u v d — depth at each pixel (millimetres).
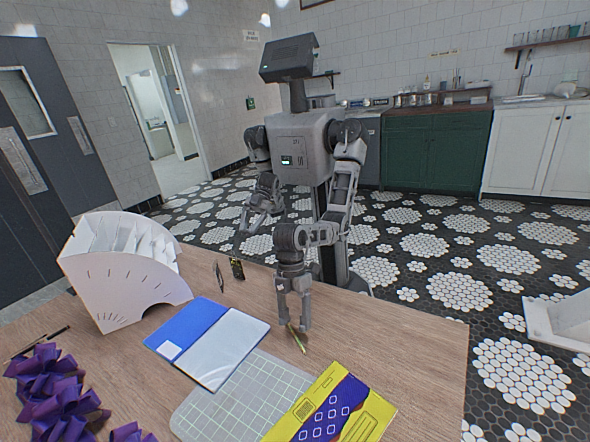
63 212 1867
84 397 550
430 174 2923
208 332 721
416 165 2965
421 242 2286
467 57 2777
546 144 2335
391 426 485
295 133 1013
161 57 5701
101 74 3167
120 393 609
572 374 1225
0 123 1566
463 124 2585
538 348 1351
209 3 4256
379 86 3310
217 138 4732
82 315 862
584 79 2435
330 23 3284
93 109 3145
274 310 772
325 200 1319
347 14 3153
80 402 549
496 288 1732
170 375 632
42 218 1777
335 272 1492
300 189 3797
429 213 2710
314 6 3287
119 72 6361
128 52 5907
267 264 2295
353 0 3064
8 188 1627
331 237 806
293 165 1081
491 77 2750
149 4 3513
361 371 581
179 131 6348
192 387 599
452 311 1618
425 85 2966
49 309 911
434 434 466
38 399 517
